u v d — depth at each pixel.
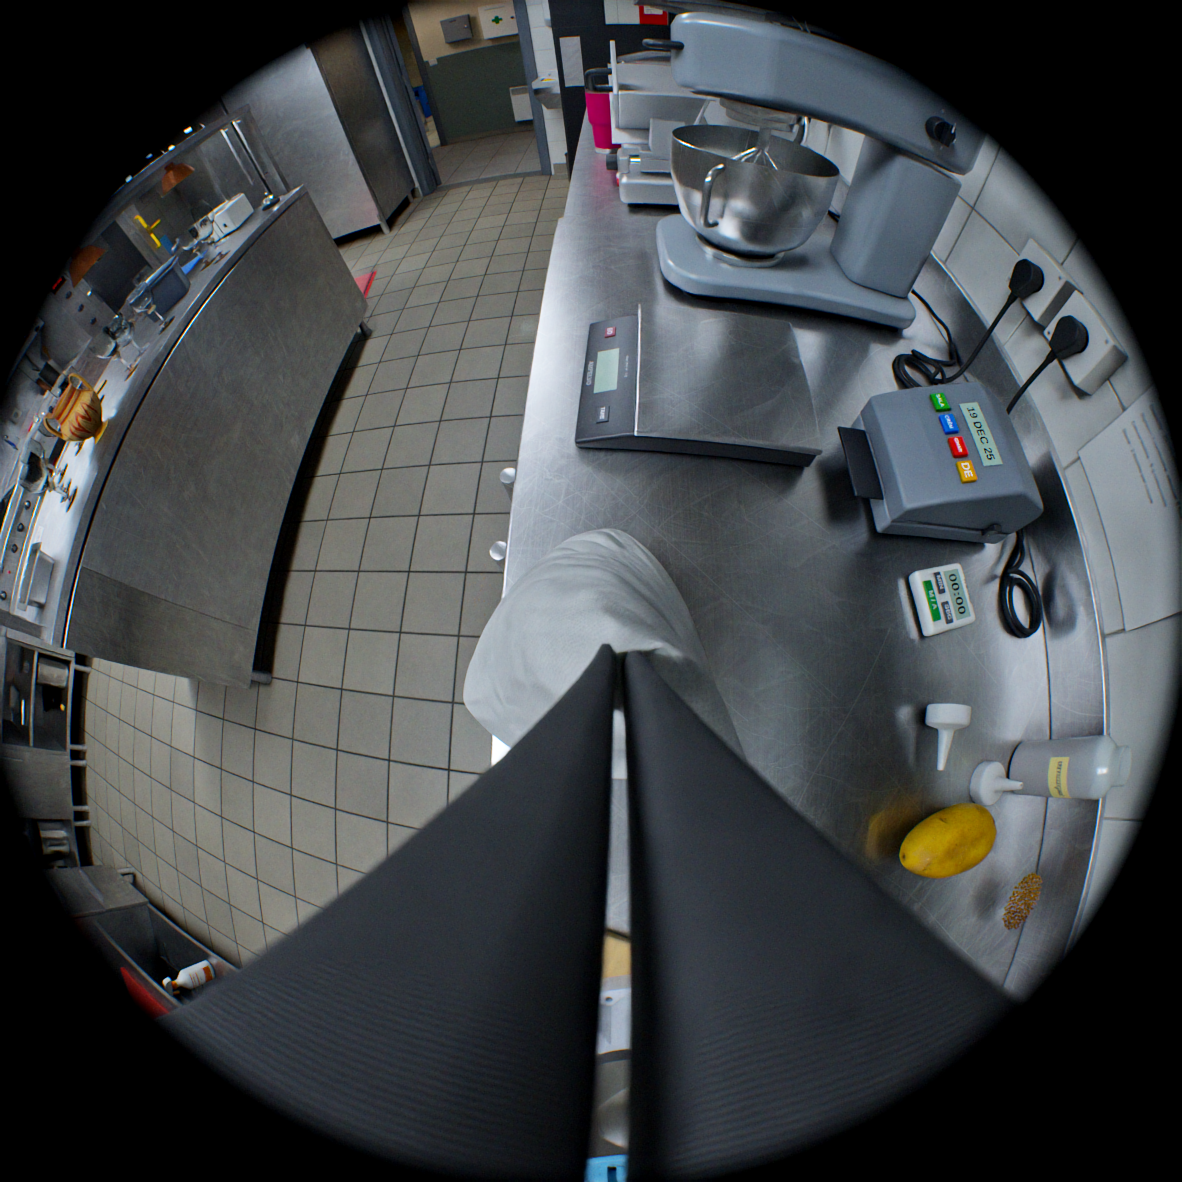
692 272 0.433
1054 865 0.199
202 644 0.952
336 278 1.355
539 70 1.364
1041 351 0.261
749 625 0.348
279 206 0.874
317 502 1.496
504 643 0.245
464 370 1.619
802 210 0.311
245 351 0.990
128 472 0.647
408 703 1.248
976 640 0.320
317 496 1.505
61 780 0.987
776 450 0.364
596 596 0.146
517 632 0.209
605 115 0.618
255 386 1.079
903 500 0.305
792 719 0.323
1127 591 0.182
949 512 0.293
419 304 1.810
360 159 1.515
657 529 0.379
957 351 0.418
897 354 0.430
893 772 0.297
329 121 1.146
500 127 2.752
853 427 0.381
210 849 1.111
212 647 0.993
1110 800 0.157
